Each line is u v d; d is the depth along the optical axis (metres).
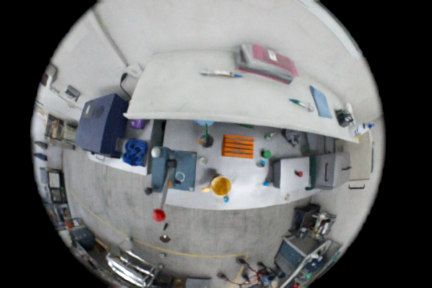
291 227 1.135
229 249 1.102
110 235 1.023
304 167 0.445
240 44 0.269
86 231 0.759
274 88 0.270
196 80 0.271
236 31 0.219
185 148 0.565
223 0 0.113
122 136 0.490
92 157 0.484
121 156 0.492
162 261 0.994
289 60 0.226
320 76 0.263
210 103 0.255
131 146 0.478
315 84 0.292
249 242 1.124
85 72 0.250
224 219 1.230
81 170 1.293
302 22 0.091
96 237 0.903
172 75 0.276
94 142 0.335
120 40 0.194
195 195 0.515
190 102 0.256
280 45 0.224
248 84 0.270
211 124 0.592
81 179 1.247
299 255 0.508
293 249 0.704
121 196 1.257
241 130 0.586
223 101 0.257
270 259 0.973
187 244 1.126
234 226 1.202
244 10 0.136
